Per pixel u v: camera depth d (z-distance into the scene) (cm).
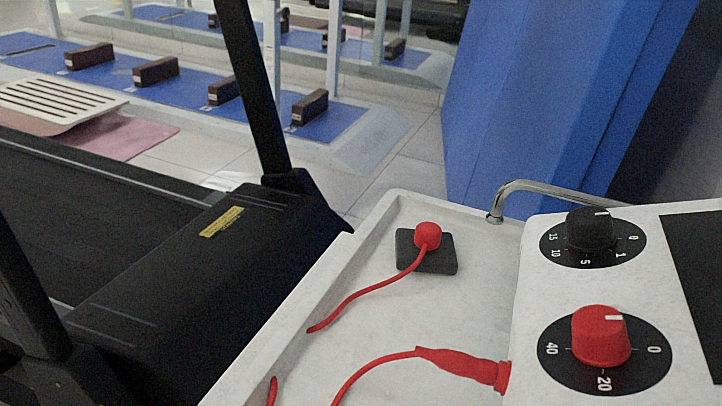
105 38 369.3
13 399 108.5
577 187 96.4
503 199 45.4
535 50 123.6
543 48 117.4
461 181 184.9
